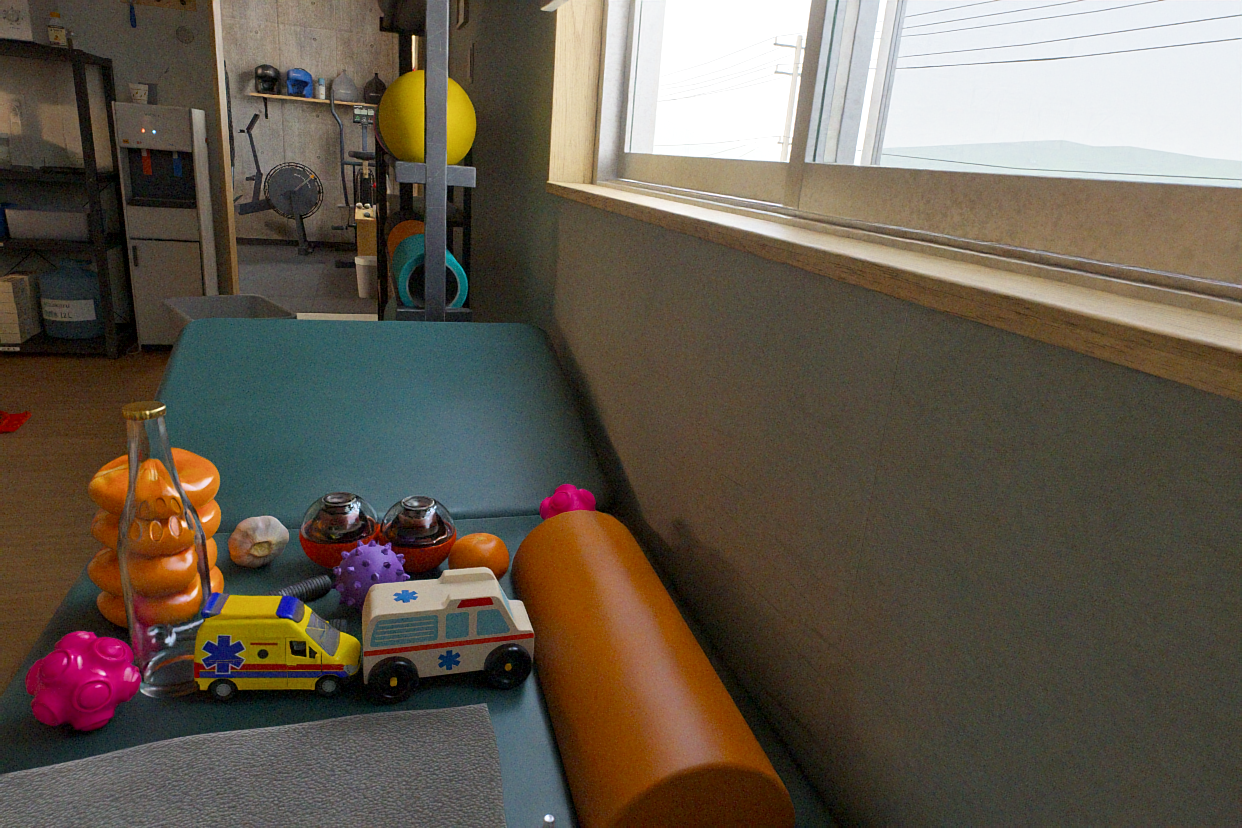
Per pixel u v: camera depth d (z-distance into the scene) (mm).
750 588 787
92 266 3838
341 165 6839
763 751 591
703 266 881
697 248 895
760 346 758
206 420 1104
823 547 660
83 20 3530
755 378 769
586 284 1344
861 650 611
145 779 562
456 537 960
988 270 560
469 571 709
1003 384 470
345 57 7139
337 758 596
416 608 661
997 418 475
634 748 550
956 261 607
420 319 1607
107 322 3501
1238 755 347
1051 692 441
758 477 767
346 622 748
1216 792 356
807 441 680
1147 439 384
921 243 659
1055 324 417
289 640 647
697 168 1196
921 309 538
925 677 541
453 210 2760
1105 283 496
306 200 7047
